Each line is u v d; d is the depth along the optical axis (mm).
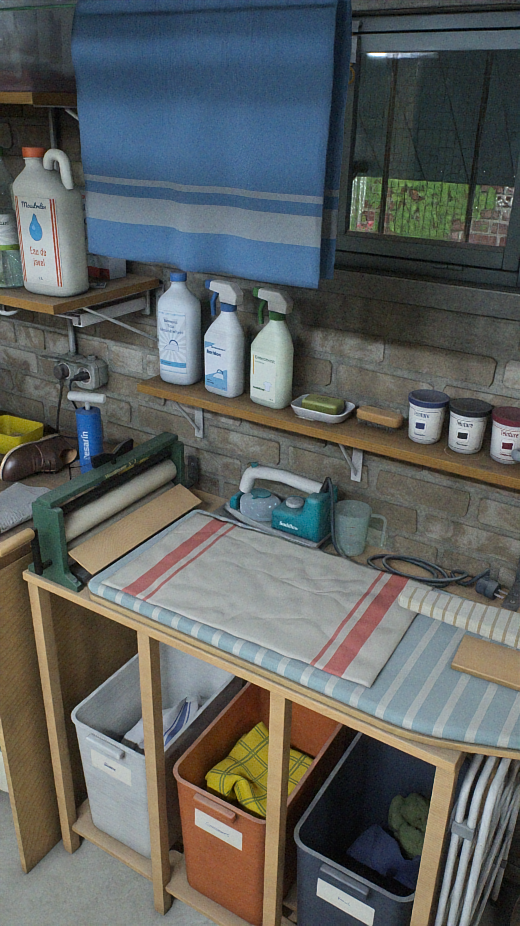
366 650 1279
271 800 1396
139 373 1921
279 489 1807
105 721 1861
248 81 871
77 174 1793
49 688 1678
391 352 1522
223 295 1551
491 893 1842
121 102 968
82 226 1517
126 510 1649
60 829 1936
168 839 1800
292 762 1750
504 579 1570
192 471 1930
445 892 1253
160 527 1635
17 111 1821
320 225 891
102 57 957
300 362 1646
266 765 1759
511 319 1368
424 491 1597
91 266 1726
